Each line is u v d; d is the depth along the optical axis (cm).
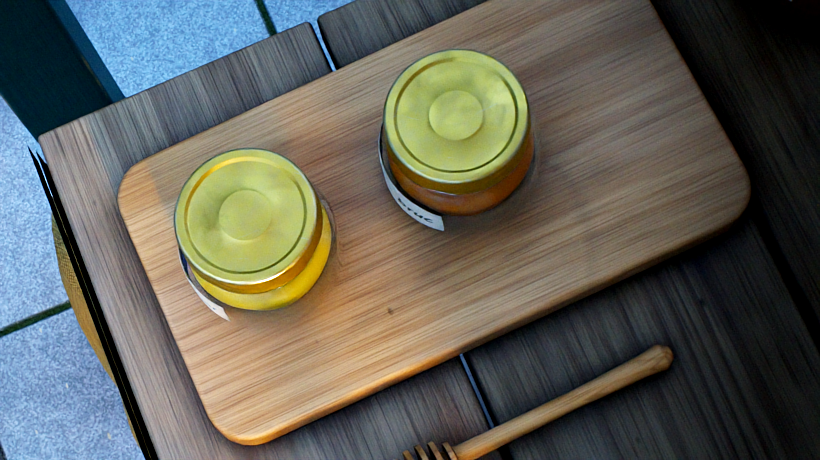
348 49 86.3
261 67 86.9
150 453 83.4
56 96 115.4
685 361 79.3
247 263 76.0
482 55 76.5
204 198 77.2
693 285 80.2
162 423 83.0
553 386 80.1
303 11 177.0
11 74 110.3
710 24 83.3
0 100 180.4
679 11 83.8
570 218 80.4
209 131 84.8
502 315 79.8
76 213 86.6
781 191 80.6
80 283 86.5
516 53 83.0
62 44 109.2
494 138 75.5
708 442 78.2
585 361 80.2
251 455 81.8
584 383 79.9
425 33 84.1
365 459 80.8
